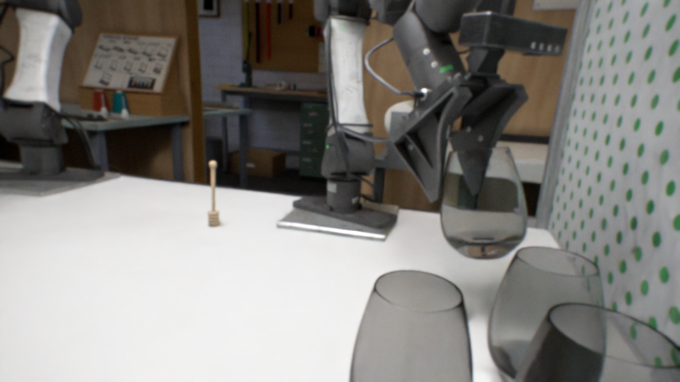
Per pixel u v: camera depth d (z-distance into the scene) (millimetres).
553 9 1745
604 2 655
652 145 442
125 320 440
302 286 524
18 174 905
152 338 412
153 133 2344
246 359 387
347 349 408
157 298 483
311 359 391
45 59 901
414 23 475
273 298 493
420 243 688
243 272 554
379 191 1763
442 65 455
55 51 929
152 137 2352
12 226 680
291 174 4691
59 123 905
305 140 4303
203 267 564
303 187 4148
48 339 410
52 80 915
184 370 370
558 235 719
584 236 596
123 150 2417
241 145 2956
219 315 454
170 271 549
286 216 753
